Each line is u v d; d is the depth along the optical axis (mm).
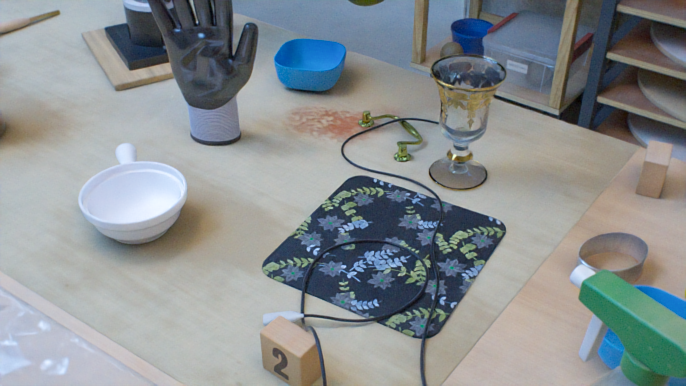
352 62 1235
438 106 1124
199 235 893
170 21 960
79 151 1033
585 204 938
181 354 750
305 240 882
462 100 887
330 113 1110
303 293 809
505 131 1070
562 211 927
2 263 856
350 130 1072
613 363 709
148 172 926
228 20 947
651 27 2194
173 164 1008
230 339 765
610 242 859
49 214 925
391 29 3160
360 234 890
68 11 1397
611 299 527
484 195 953
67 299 810
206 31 957
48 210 931
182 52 974
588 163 1007
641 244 844
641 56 2084
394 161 1012
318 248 870
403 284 823
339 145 1043
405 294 811
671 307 753
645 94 2182
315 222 907
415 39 2595
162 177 923
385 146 1041
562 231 897
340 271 840
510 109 1117
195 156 1023
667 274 839
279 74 1142
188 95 1011
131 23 1207
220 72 977
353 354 749
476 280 832
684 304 742
